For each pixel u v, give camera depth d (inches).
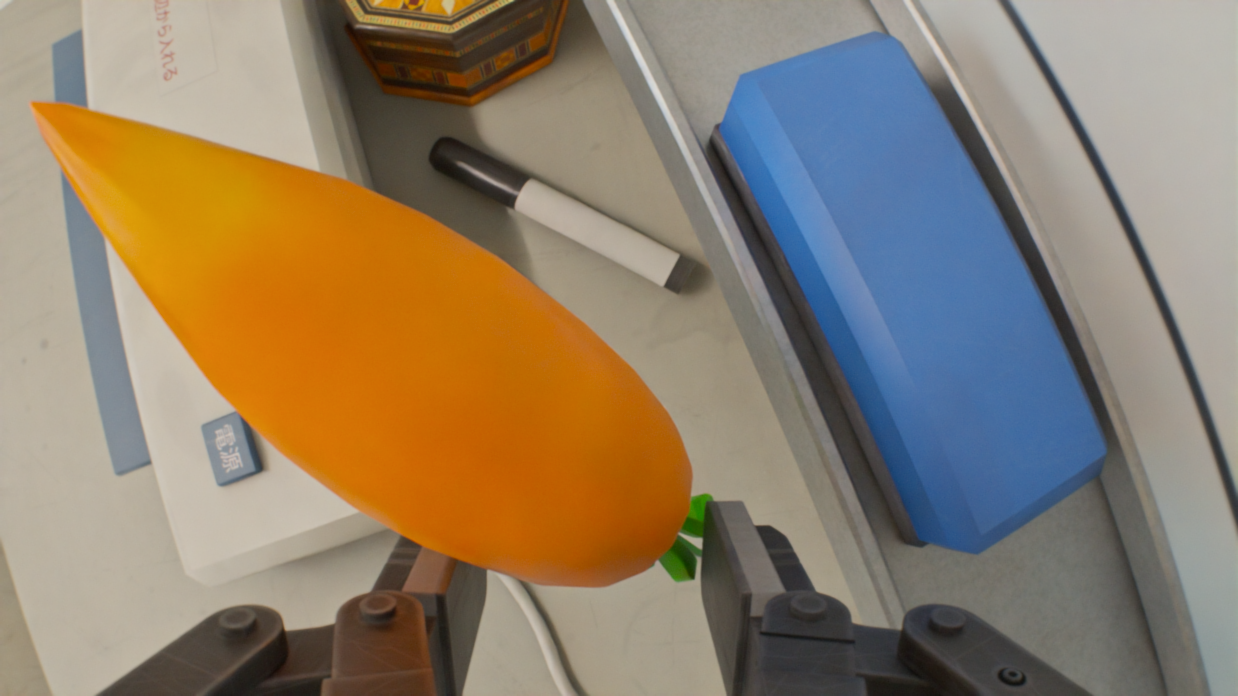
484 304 3.38
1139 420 5.88
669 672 12.38
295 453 3.23
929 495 5.37
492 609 12.35
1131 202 5.11
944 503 5.31
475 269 3.47
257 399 2.96
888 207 5.52
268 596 12.08
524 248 13.40
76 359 12.45
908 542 6.24
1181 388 5.24
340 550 12.32
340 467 3.22
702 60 6.99
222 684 2.89
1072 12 4.85
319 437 3.09
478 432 3.30
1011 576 6.38
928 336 5.37
